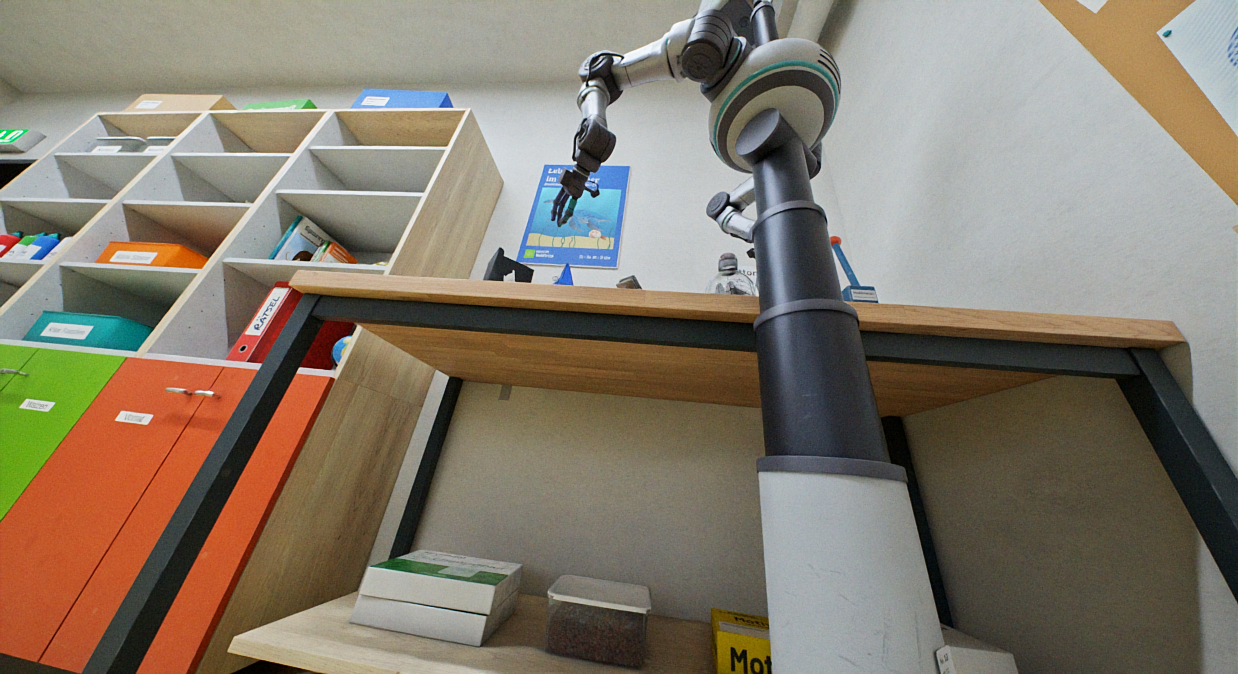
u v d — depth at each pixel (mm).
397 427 1148
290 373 657
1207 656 479
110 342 1103
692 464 1128
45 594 702
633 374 987
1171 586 519
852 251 1455
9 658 695
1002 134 838
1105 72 643
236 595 706
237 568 706
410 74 2281
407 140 1611
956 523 889
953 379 761
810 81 581
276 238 1317
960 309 567
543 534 1063
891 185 1236
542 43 2036
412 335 884
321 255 1298
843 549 303
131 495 785
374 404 1043
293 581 825
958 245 943
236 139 1692
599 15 1883
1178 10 544
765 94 600
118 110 2453
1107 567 594
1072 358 553
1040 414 716
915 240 1103
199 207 1307
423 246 1216
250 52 2250
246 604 725
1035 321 549
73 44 2308
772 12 814
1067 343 563
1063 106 710
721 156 744
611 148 639
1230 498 449
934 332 578
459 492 1134
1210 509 458
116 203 1322
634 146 1877
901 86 1216
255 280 1256
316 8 1985
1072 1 694
